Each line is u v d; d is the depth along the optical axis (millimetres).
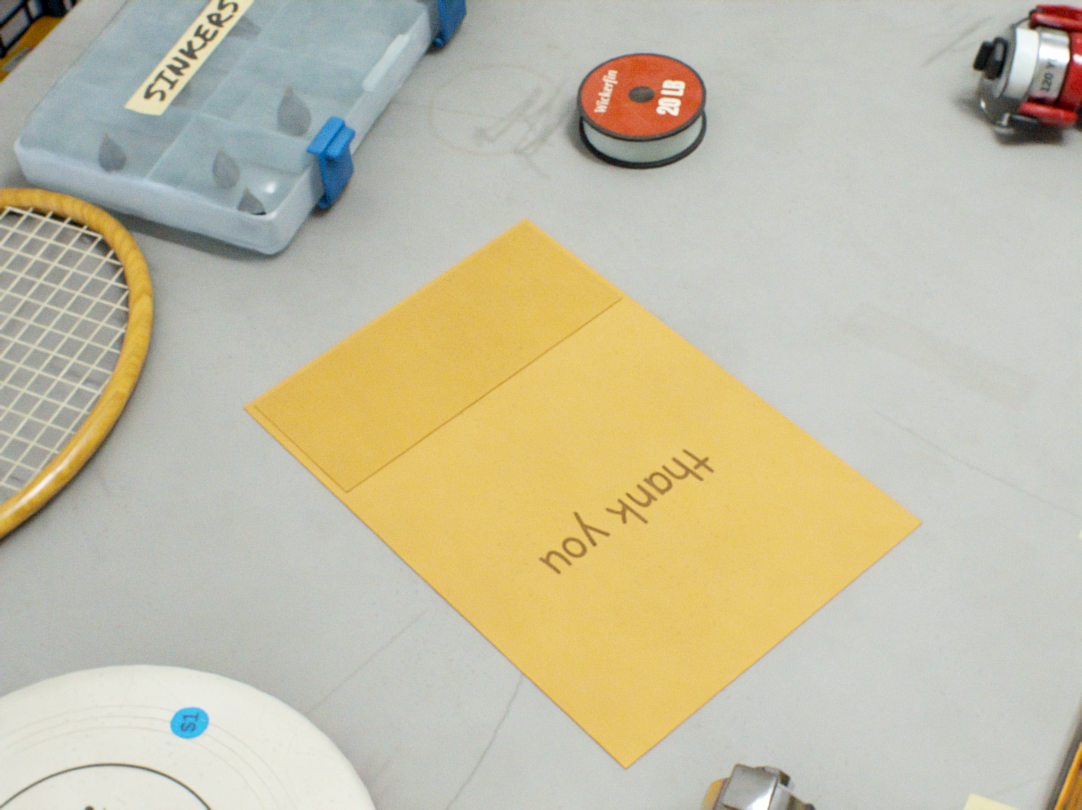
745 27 1229
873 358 1051
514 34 1240
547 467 1019
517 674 943
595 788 901
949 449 1009
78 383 1080
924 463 1005
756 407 1035
